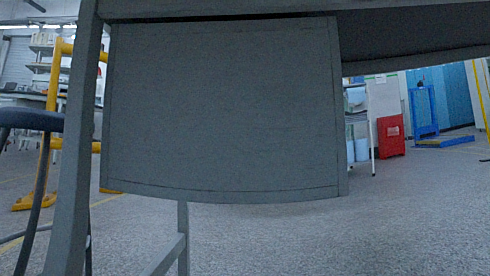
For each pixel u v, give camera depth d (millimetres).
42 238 1078
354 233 1238
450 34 820
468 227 1068
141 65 454
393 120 3817
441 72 5978
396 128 3770
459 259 857
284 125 412
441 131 5653
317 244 1176
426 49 978
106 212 1520
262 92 432
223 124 417
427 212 1301
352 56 973
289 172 388
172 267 953
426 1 430
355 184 2426
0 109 596
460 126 5635
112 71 451
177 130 416
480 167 2007
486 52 1008
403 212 1385
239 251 1154
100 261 932
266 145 403
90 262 690
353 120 2922
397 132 3747
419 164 2692
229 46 459
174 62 454
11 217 1288
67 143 361
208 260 1045
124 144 409
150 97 435
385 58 1042
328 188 374
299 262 1006
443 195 1513
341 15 619
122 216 1500
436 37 836
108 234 1193
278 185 382
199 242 1248
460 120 5651
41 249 992
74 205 330
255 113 421
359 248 1054
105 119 422
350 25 680
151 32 473
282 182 383
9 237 681
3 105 3091
